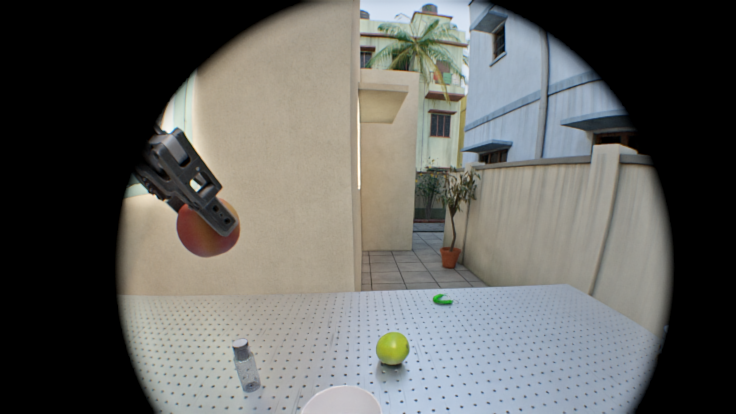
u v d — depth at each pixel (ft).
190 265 3.191
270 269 3.367
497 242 9.830
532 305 2.515
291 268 3.402
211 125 2.668
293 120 2.799
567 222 6.185
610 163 4.614
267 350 1.732
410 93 12.959
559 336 1.969
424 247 16.958
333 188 3.126
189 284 3.276
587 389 1.394
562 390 1.406
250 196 3.020
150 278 3.157
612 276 4.879
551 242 6.827
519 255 8.399
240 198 3.009
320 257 3.403
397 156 14.020
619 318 2.225
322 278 3.507
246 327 1.994
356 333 1.984
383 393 1.412
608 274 4.984
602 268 5.145
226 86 2.544
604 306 2.484
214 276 3.291
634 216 4.274
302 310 2.312
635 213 4.244
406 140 13.786
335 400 1.217
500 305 2.508
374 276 11.439
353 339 1.906
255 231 3.172
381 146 13.732
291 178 3.019
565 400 1.329
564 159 6.042
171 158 0.457
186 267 3.192
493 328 2.096
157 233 2.977
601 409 1.229
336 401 1.220
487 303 2.547
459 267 13.006
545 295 2.756
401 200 14.880
